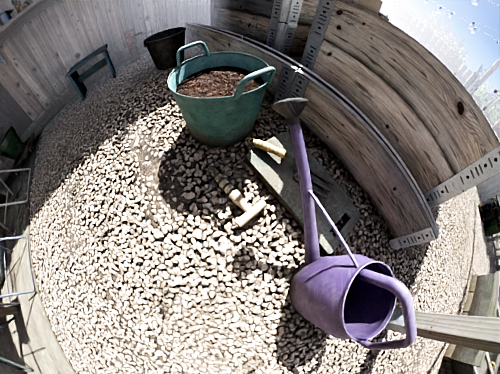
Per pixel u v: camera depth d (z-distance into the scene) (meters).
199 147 0.620
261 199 0.519
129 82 0.787
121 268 0.411
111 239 0.442
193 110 0.418
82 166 0.538
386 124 0.417
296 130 0.302
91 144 0.570
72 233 0.415
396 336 0.349
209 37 0.707
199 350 0.345
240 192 0.563
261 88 0.401
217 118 0.447
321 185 0.530
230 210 0.531
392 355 0.301
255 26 0.564
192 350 0.340
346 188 0.611
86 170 0.532
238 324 0.396
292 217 0.545
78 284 0.346
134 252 0.443
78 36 0.356
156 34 0.649
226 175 0.568
